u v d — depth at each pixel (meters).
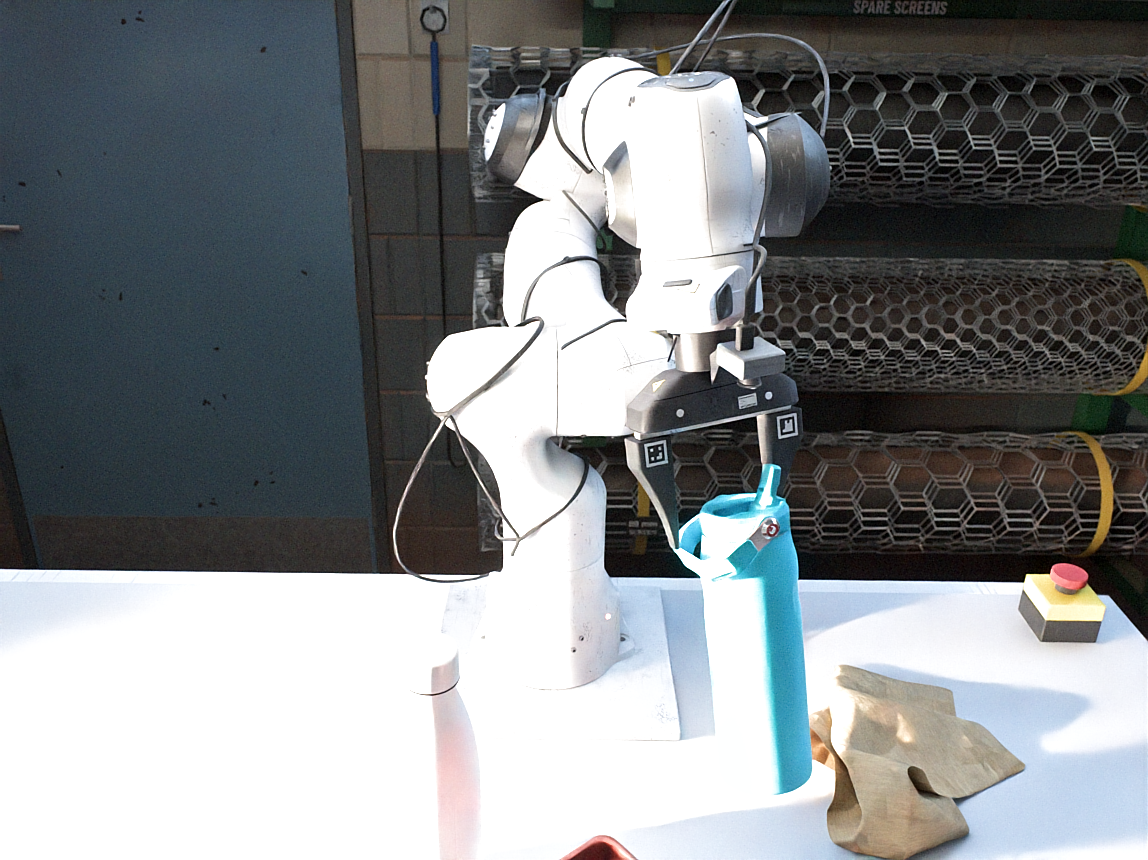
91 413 2.579
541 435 0.997
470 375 0.967
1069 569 1.213
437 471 2.662
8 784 0.979
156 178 2.333
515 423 0.980
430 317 2.486
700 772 1.007
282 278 2.437
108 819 0.941
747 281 0.732
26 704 1.083
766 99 1.940
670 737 1.044
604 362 0.971
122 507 2.695
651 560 2.788
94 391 2.554
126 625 1.213
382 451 2.639
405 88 2.257
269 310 2.470
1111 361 2.160
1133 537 2.361
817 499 2.294
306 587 1.292
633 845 0.923
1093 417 2.549
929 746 1.011
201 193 2.349
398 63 2.235
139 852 0.907
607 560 2.786
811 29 2.216
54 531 2.723
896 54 1.987
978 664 1.171
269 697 1.099
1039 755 1.037
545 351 0.973
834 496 2.295
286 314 2.475
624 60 1.047
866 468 2.316
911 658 1.179
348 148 2.306
